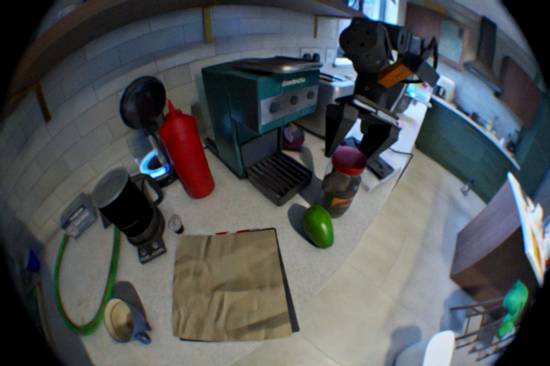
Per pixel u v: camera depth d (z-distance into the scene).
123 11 0.125
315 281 0.276
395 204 1.477
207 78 0.304
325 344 0.731
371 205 0.391
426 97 1.326
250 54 0.548
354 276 1.049
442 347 0.318
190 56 0.412
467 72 1.136
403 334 0.667
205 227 0.350
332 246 0.324
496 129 1.047
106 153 0.366
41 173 0.169
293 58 0.272
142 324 0.164
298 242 0.332
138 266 0.267
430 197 1.519
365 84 0.235
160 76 0.379
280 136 0.451
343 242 0.329
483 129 1.091
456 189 1.590
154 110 0.292
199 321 0.213
